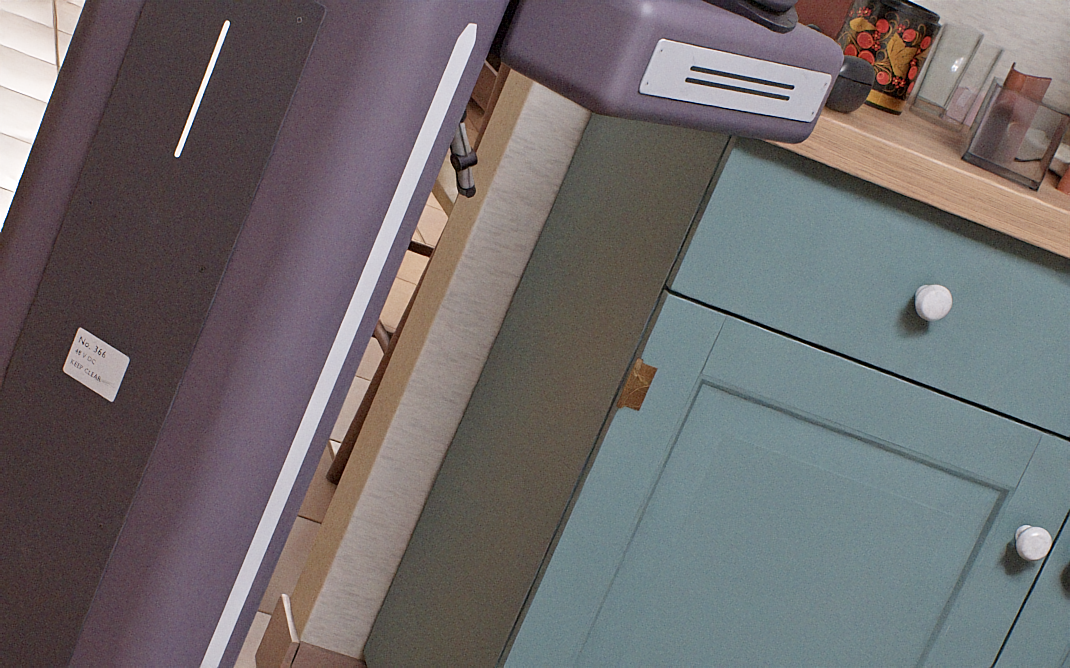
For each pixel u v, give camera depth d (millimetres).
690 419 2528
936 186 2456
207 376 1732
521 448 2742
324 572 3052
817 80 1908
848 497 2573
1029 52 2971
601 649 2589
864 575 2603
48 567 1798
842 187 2468
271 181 1704
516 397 2818
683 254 2470
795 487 2561
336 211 1691
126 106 1756
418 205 1745
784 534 2575
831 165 2433
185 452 1743
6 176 4826
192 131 1730
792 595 2598
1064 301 2541
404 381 2993
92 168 1771
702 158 2504
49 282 1792
